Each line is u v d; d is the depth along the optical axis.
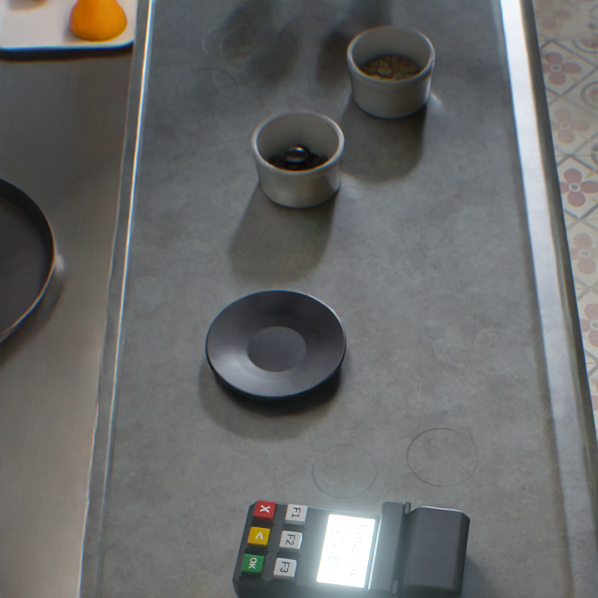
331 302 1.071
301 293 1.056
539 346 1.044
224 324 1.040
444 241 1.110
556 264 1.088
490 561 0.943
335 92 1.207
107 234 1.380
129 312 1.062
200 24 1.256
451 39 1.250
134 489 0.971
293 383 1.012
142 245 1.102
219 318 1.041
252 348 1.037
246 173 1.149
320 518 0.920
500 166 1.159
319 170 1.089
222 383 1.025
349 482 0.977
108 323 1.050
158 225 1.114
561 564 0.940
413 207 1.130
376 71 1.193
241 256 1.097
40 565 1.165
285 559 0.895
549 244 1.100
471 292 1.080
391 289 1.080
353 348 1.046
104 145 1.452
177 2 1.273
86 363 1.287
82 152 1.445
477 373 1.034
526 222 1.115
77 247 1.369
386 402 1.018
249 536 0.904
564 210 2.660
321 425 1.005
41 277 1.341
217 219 1.119
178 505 0.964
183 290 1.076
